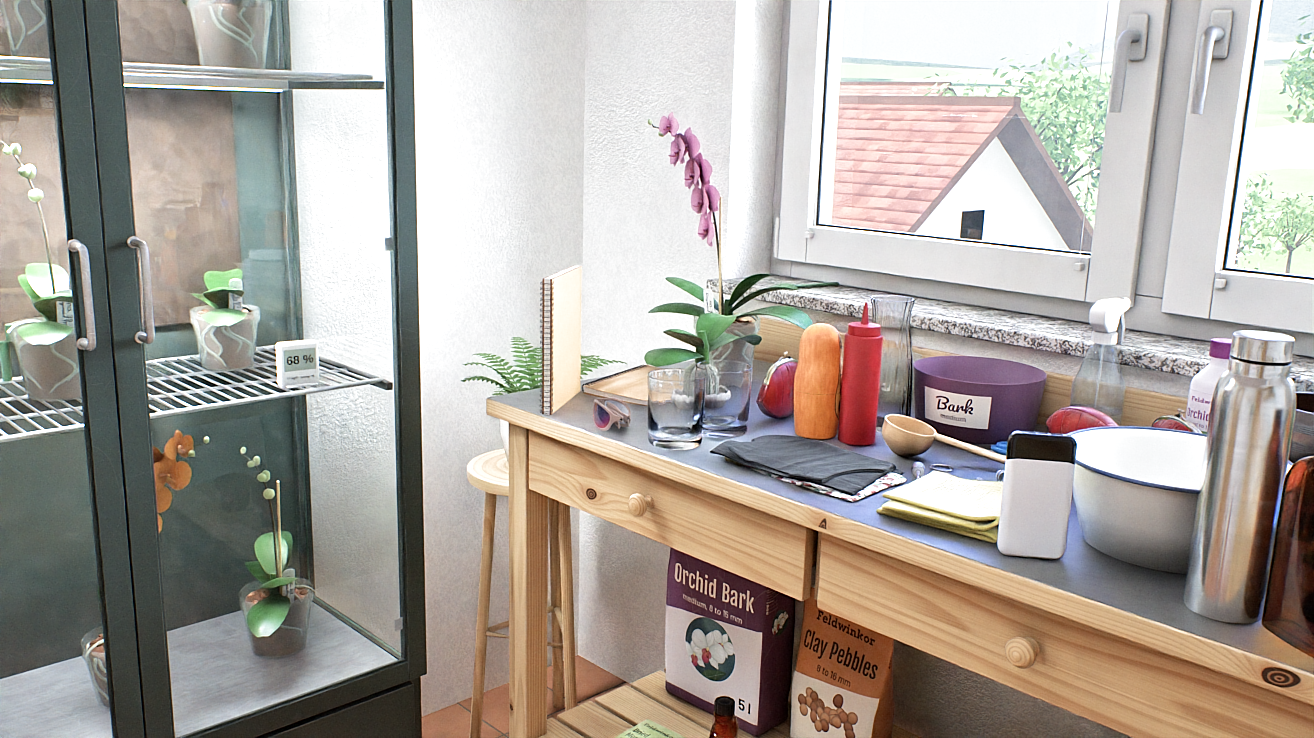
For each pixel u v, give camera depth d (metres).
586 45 2.486
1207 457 1.085
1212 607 1.090
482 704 2.383
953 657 1.304
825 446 1.562
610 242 2.517
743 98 2.218
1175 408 1.635
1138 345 1.697
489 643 2.611
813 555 1.484
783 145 2.294
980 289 2.013
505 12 2.330
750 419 1.777
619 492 1.703
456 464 2.452
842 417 1.653
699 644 2.073
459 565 2.508
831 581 1.422
